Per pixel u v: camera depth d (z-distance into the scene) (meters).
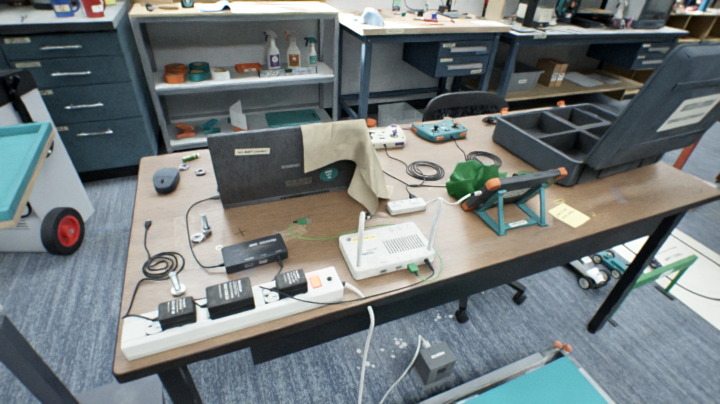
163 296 0.660
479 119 1.419
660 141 0.969
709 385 1.357
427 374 1.265
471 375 1.347
